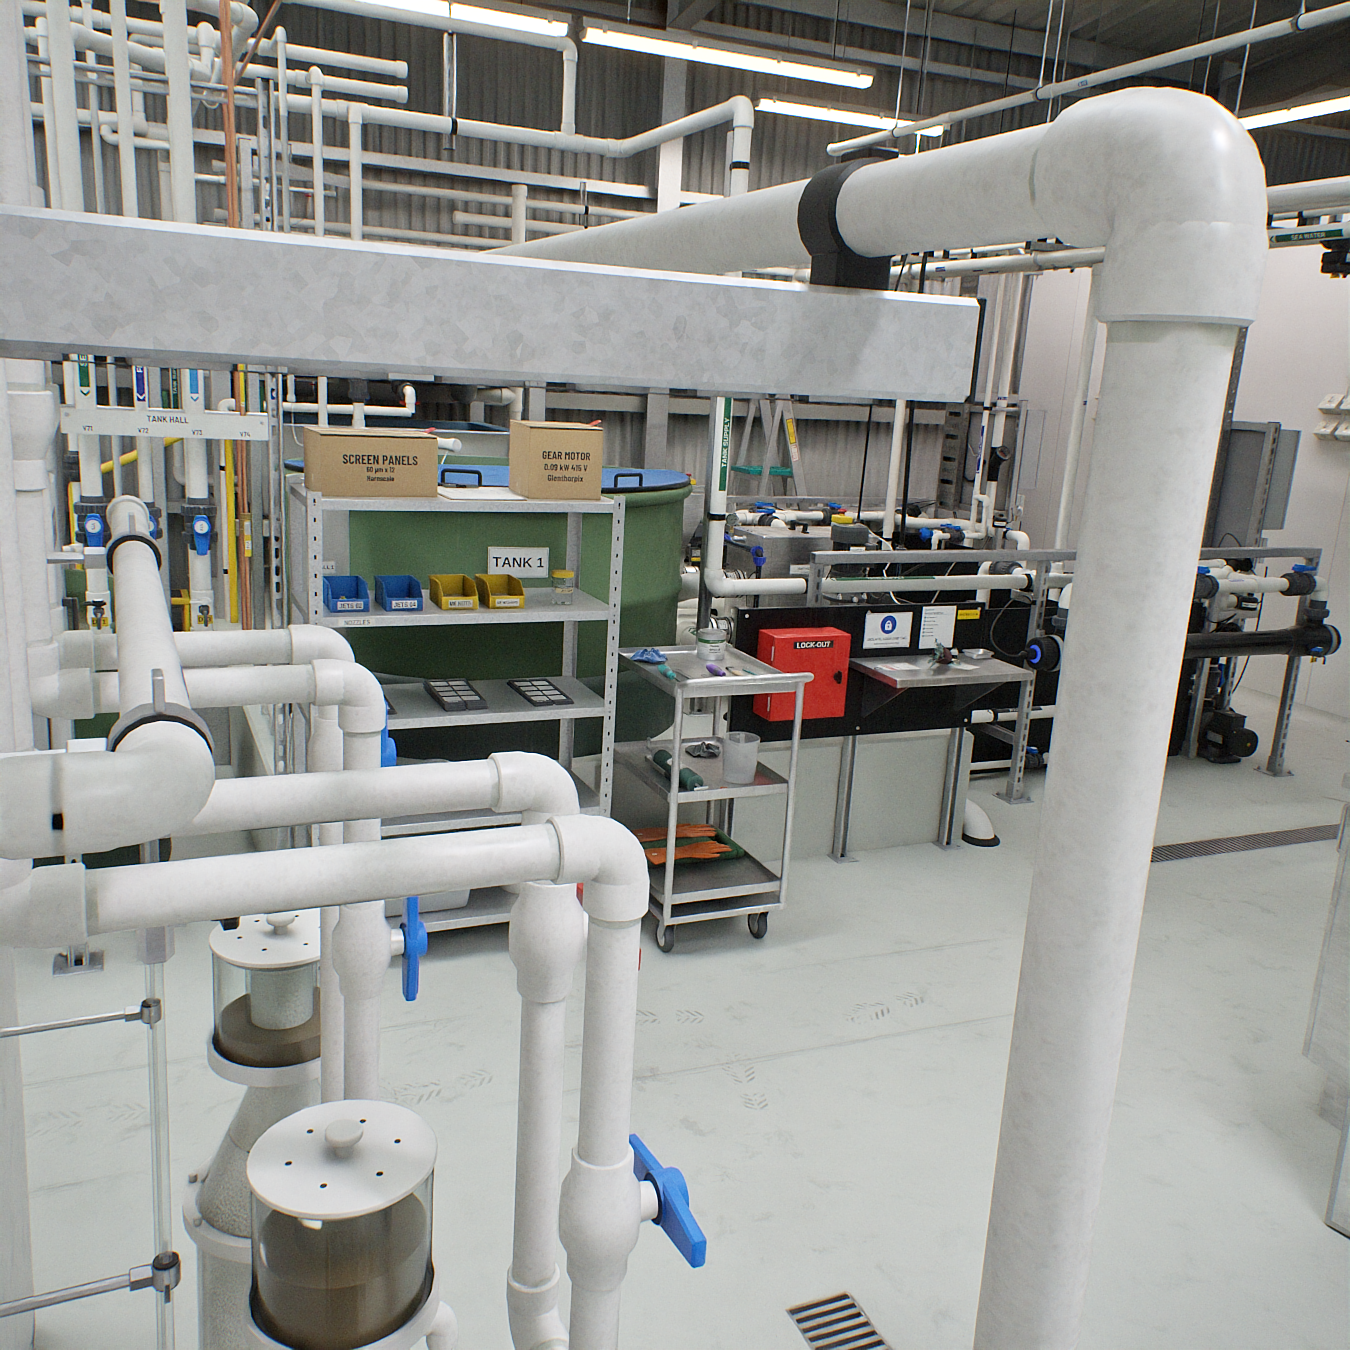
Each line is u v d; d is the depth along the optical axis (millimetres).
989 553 5198
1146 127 338
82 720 3823
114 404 4570
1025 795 5663
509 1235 2635
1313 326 7229
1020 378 9695
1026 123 9169
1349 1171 2774
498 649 4179
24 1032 1363
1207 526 6588
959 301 503
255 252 395
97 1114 2972
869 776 4808
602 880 757
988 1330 425
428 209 7652
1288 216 5633
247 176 4627
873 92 8631
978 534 7933
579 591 3997
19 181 916
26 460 957
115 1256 2525
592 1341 838
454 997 3586
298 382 7452
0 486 694
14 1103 2079
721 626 5533
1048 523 9301
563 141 5347
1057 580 5488
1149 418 345
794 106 6967
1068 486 6674
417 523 4075
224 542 6079
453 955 3835
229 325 397
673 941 3896
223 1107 3020
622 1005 782
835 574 5282
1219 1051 3550
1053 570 6790
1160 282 334
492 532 4079
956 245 435
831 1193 2828
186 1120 2964
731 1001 3653
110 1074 3133
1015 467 8005
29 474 960
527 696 3809
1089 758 369
